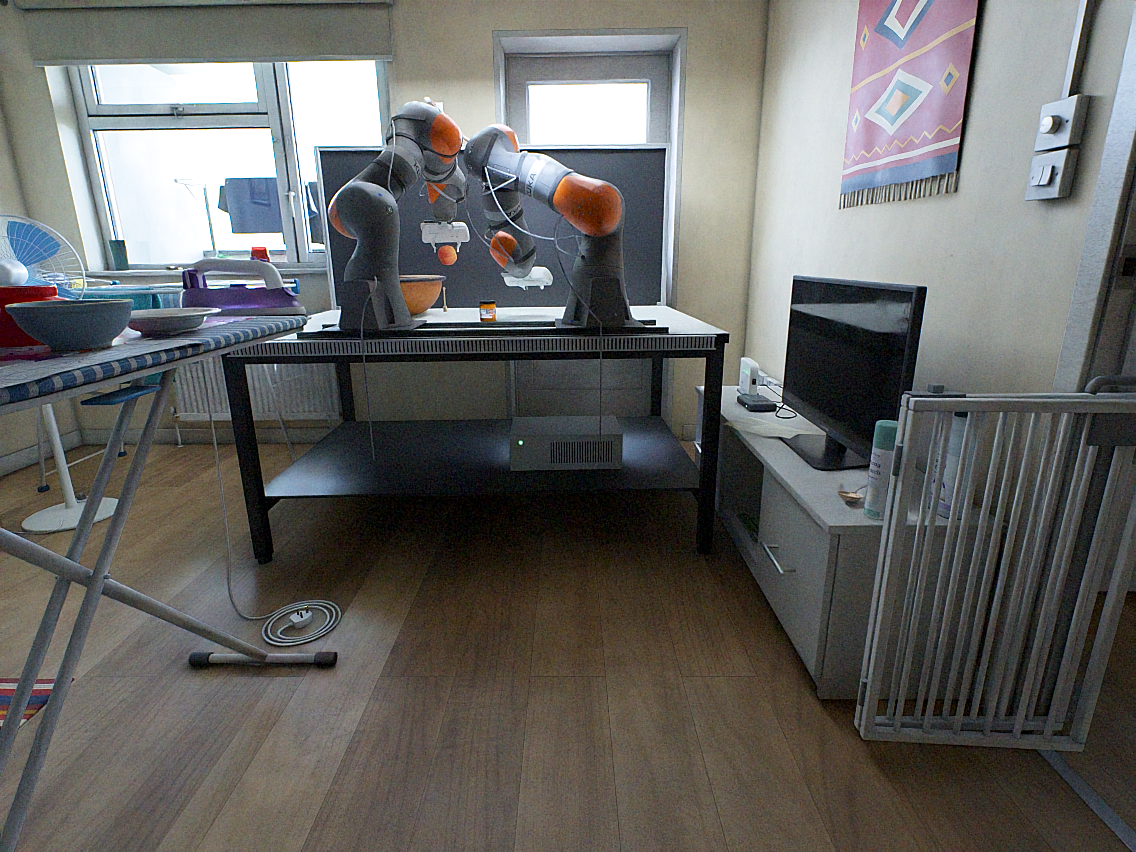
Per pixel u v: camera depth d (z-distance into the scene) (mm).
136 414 3370
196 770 1228
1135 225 1009
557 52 3057
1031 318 1218
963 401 1023
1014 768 1211
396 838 1080
